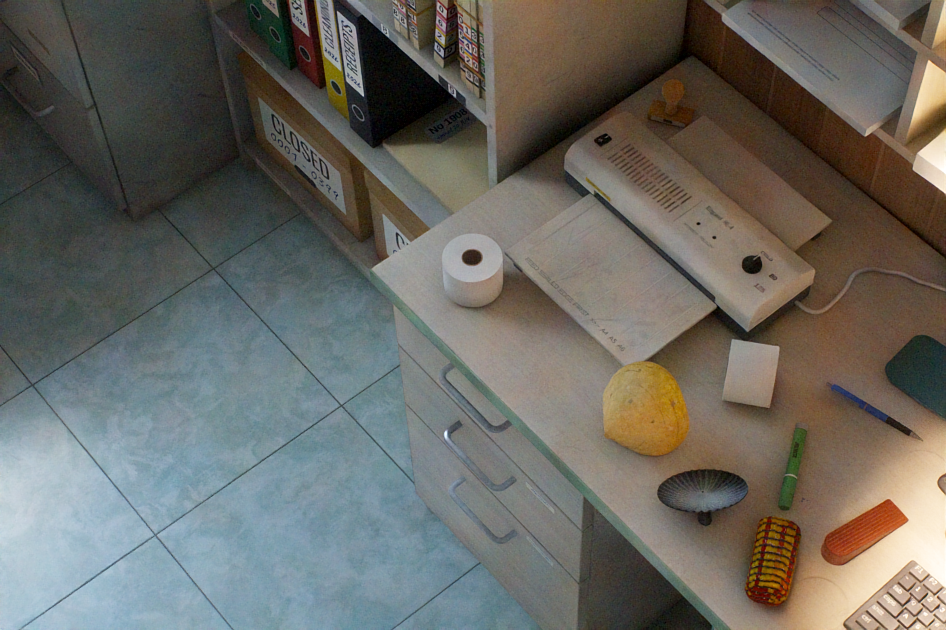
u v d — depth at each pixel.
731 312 2.269
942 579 2.099
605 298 2.300
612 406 2.140
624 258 2.336
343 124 2.914
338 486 3.039
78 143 3.274
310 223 3.362
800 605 2.085
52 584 2.948
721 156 2.429
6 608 2.925
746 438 2.215
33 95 3.348
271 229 3.356
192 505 3.025
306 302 3.258
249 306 3.258
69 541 2.992
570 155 2.393
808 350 2.286
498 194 2.445
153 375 3.177
